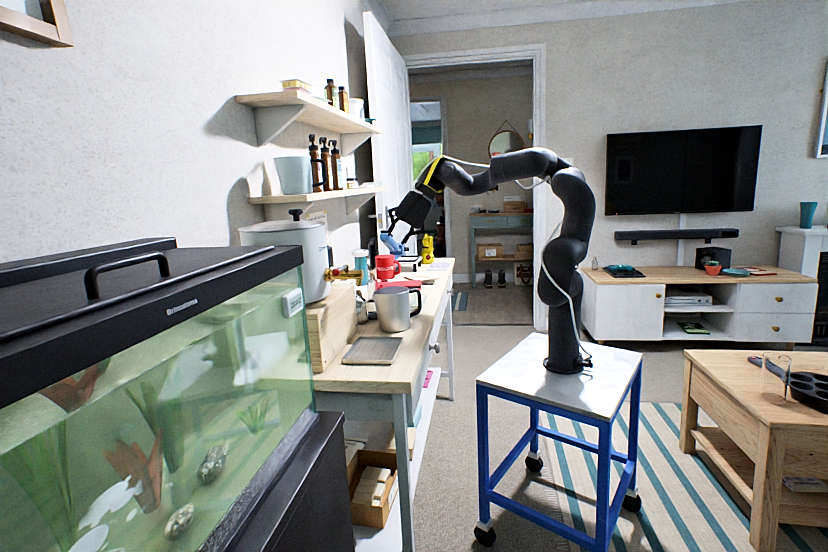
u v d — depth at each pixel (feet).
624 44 9.004
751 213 9.312
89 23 2.347
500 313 11.826
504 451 5.875
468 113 14.389
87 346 1.088
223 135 3.515
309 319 2.875
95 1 2.389
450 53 9.458
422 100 14.461
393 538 3.827
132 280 1.530
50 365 0.999
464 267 15.450
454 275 15.512
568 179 3.627
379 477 4.506
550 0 8.606
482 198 14.882
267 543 1.715
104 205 2.401
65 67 2.207
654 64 9.001
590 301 9.086
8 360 0.916
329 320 3.077
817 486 4.466
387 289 3.872
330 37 6.080
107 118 2.433
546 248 3.756
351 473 4.557
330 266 3.587
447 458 5.784
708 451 5.138
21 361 0.940
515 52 9.279
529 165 3.844
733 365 5.024
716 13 8.676
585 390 3.719
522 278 14.570
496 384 3.910
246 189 3.847
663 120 9.187
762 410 4.089
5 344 0.990
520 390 3.776
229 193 3.586
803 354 5.250
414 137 25.940
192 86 3.147
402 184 8.830
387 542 3.788
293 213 3.083
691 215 9.486
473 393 7.508
